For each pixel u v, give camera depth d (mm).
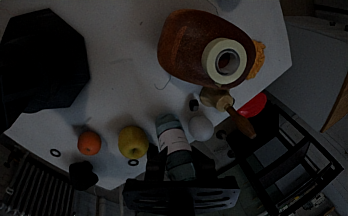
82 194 1688
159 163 203
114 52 266
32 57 159
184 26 173
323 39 580
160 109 361
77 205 1505
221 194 163
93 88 293
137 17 243
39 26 192
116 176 472
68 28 212
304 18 936
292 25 763
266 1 269
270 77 392
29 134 306
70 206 1258
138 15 241
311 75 738
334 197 1067
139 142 325
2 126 138
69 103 286
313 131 1581
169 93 343
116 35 251
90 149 322
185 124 407
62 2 192
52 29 204
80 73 260
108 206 1926
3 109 128
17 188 855
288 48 352
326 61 603
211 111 404
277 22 303
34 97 189
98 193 1832
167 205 171
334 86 587
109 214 1832
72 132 337
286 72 954
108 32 244
